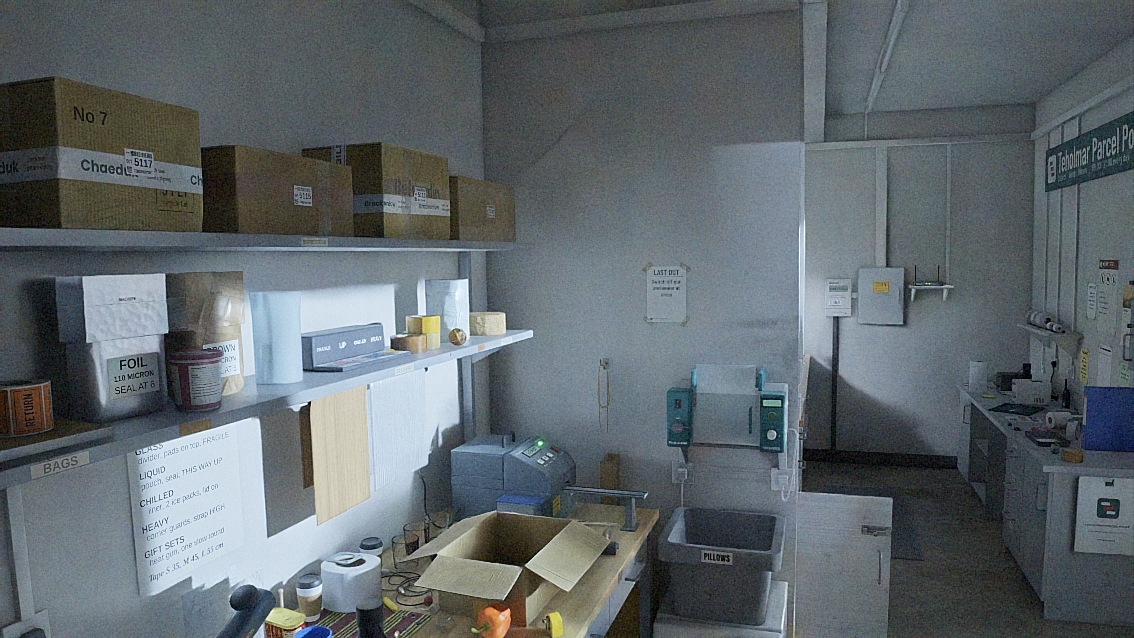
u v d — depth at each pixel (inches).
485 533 84.48
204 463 64.22
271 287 72.48
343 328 79.07
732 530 107.71
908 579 156.00
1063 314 193.38
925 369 235.38
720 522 108.27
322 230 64.43
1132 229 148.95
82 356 47.50
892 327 237.54
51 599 50.66
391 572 84.20
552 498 96.13
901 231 234.22
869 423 242.27
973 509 197.35
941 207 229.84
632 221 111.27
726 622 96.54
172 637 60.85
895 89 201.01
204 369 51.90
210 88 64.51
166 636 60.26
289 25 74.16
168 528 60.44
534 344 118.00
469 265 110.16
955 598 146.30
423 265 100.64
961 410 220.05
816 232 242.56
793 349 105.40
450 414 108.44
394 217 74.59
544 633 70.43
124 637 56.37
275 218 58.46
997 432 186.76
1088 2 128.24
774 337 106.11
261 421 71.28
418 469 98.33
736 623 95.89
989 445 187.62
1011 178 222.72
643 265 111.31
